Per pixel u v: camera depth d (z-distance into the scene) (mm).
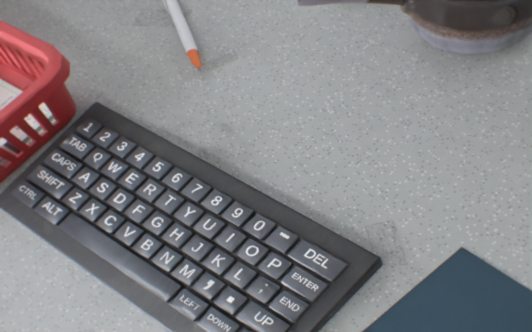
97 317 424
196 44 521
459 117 440
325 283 383
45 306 435
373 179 431
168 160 451
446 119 441
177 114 490
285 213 412
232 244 408
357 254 389
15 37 462
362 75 473
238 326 386
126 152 458
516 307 369
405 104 453
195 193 430
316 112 466
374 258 386
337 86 473
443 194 415
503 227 397
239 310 395
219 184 433
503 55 456
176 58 518
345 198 428
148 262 424
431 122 442
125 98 509
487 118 435
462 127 436
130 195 443
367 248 408
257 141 464
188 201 430
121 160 462
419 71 464
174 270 417
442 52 468
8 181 493
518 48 457
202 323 393
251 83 490
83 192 454
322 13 509
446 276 386
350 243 393
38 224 459
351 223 419
